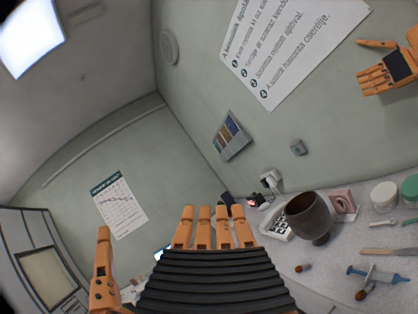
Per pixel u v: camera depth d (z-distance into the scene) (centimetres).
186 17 64.3
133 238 136.5
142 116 176.8
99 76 109.0
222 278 6.3
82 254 108.0
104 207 135.8
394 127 24.2
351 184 46.1
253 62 55.3
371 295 10.0
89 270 104.1
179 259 8.0
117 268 118.6
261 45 46.9
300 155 64.6
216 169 174.9
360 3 12.1
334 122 42.7
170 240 147.7
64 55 59.5
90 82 105.8
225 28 53.1
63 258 85.4
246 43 51.1
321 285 21.6
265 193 111.8
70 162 132.1
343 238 29.3
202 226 14.0
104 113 157.9
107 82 123.5
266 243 55.0
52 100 80.0
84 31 57.4
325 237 33.8
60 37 42.3
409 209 15.7
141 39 106.7
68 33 46.9
